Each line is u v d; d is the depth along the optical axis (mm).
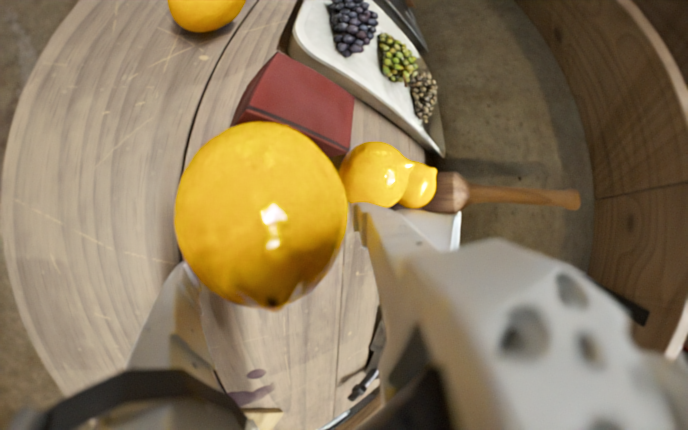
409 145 318
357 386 202
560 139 160
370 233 61
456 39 305
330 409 206
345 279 209
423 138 298
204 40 70
